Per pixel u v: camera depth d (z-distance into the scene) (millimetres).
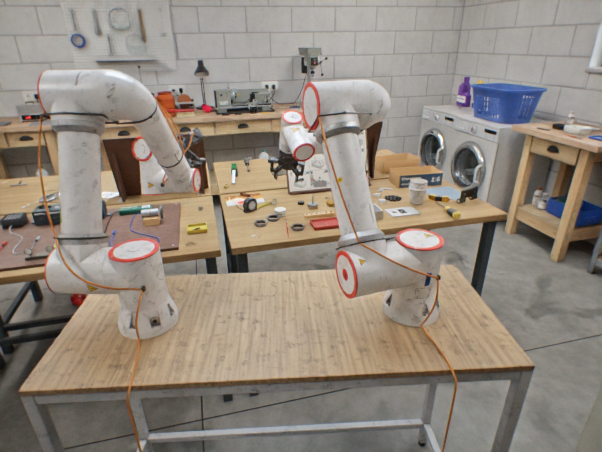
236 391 880
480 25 4110
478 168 3425
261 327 1024
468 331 998
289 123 1412
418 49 4390
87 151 950
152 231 1612
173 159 1161
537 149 2980
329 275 1245
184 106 3762
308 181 2018
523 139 3284
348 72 4308
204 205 1894
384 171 2290
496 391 1877
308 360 916
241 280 1227
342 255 958
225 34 3873
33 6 3433
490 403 1816
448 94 4696
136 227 1650
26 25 3473
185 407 1822
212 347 959
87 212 956
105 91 911
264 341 976
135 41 3696
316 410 1796
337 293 1156
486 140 3357
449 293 1148
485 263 1883
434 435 1527
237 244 1524
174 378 873
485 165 3417
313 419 1754
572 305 2468
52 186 2174
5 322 2140
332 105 961
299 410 1798
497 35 3900
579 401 1819
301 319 1051
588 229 2906
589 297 2541
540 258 2998
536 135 2905
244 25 3882
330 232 1606
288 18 3950
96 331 1020
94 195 969
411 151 4886
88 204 957
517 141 3278
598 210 2859
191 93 4017
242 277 1243
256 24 3903
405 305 1013
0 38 3467
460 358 914
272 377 871
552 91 3377
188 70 3924
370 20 4144
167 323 1013
